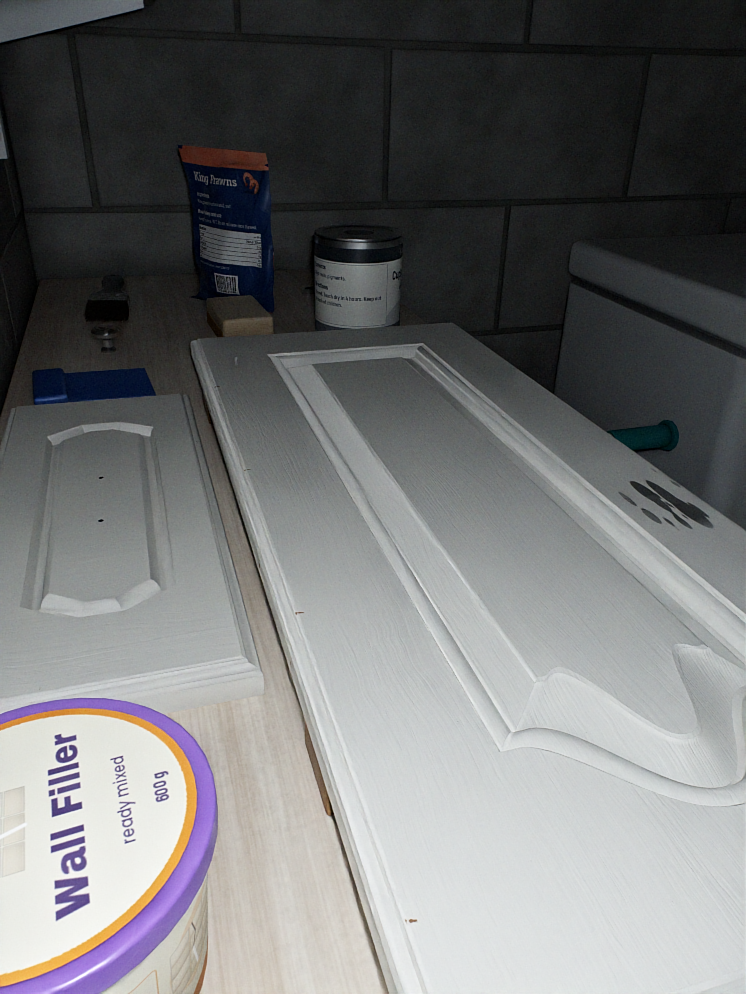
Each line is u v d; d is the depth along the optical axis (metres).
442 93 1.213
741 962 0.243
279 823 0.327
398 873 0.266
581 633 0.384
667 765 0.321
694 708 0.341
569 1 1.206
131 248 1.188
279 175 1.200
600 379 1.242
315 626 0.384
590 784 0.301
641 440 1.025
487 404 0.657
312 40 1.132
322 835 0.322
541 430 0.607
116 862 0.223
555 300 1.441
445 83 1.208
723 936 0.250
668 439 1.036
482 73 1.217
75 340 0.907
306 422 0.611
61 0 0.888
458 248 1.339
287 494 0.505
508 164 1.296
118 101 1.094
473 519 0.482
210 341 0.791
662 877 0.267
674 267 1.097
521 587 0.418
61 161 1.108
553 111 1.277
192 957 0.246
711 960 0.243
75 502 0.527
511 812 0.289
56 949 0.201
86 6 0.897
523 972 0.238
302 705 0.358
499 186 1.309
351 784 0.302
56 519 0.507
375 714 0.332
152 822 0.235
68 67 1.060
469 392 0.681
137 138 1.121
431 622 0.391
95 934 0.204
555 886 0.263
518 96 1.249
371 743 0.317
